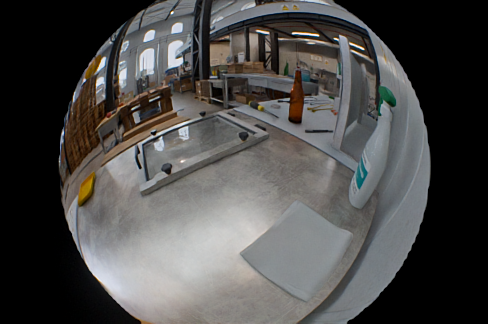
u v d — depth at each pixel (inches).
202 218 9.99
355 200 9.43
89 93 53.47
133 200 10.72
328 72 206.19
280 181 12.75
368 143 8.29
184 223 9.55
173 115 64.20
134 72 349.72
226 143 16.29
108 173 13.73
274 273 6.56
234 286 6.13
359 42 61.17
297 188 12.03
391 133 15.14
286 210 10.25
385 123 5.58
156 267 6.34
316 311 4.16
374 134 7.35
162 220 9.54
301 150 16.44
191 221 9.74
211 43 269.61
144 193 11.24
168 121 59.53
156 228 8.90
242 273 6.87
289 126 21.54
